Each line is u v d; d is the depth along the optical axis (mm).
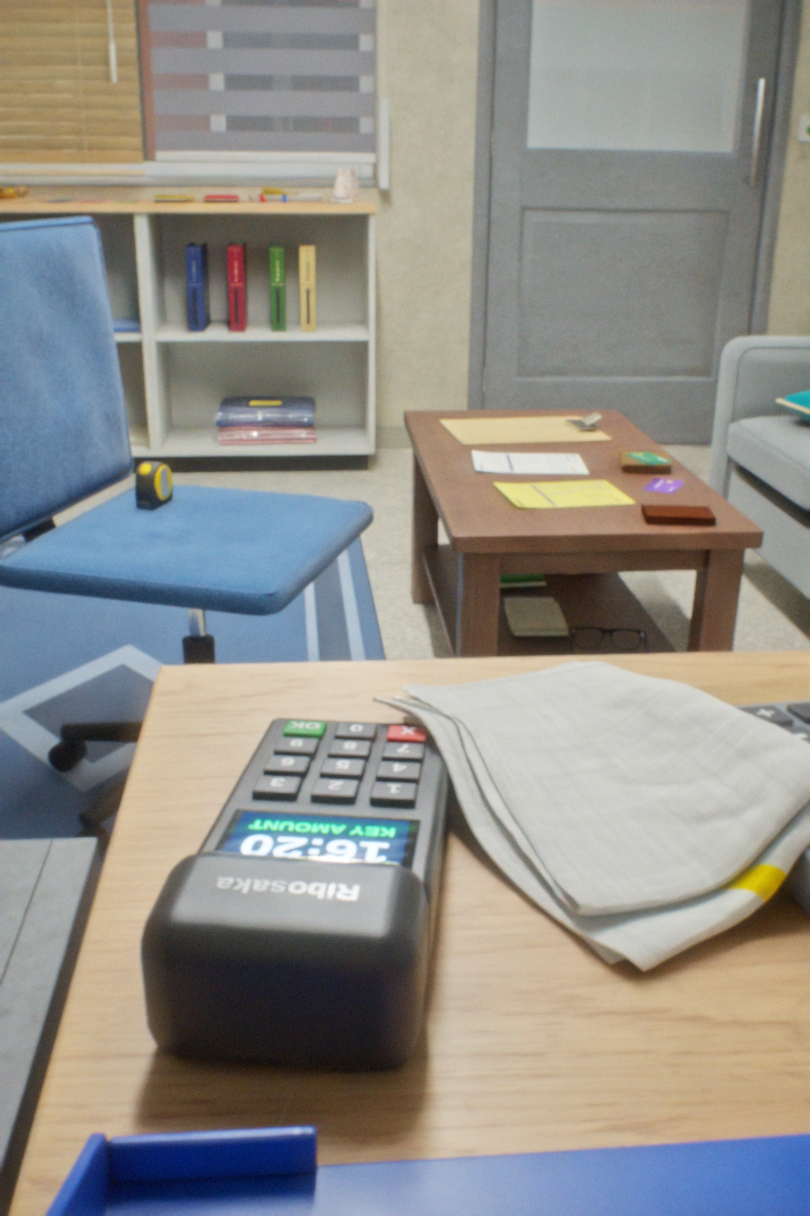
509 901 420
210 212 3873
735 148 3975
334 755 465
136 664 2397
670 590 2870
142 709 2203
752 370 2773
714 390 4279
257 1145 295
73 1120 321
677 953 394
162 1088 333
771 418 2725
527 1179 300
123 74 3671
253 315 4010
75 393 1788
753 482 2723
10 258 1619
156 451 3791
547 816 454
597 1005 369
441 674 605
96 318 1842
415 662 619
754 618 2701
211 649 1829
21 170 3727
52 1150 311
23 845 503
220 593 1525
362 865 351
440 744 474
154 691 582
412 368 4149
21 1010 406
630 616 2321
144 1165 294
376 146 3918
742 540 1829
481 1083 337
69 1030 354
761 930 406
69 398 1773
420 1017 334
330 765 452
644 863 427
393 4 3708
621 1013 365
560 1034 356
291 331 3775
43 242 1695
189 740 533
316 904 331
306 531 1714
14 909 460
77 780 1949
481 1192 296
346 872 346
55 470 1744
